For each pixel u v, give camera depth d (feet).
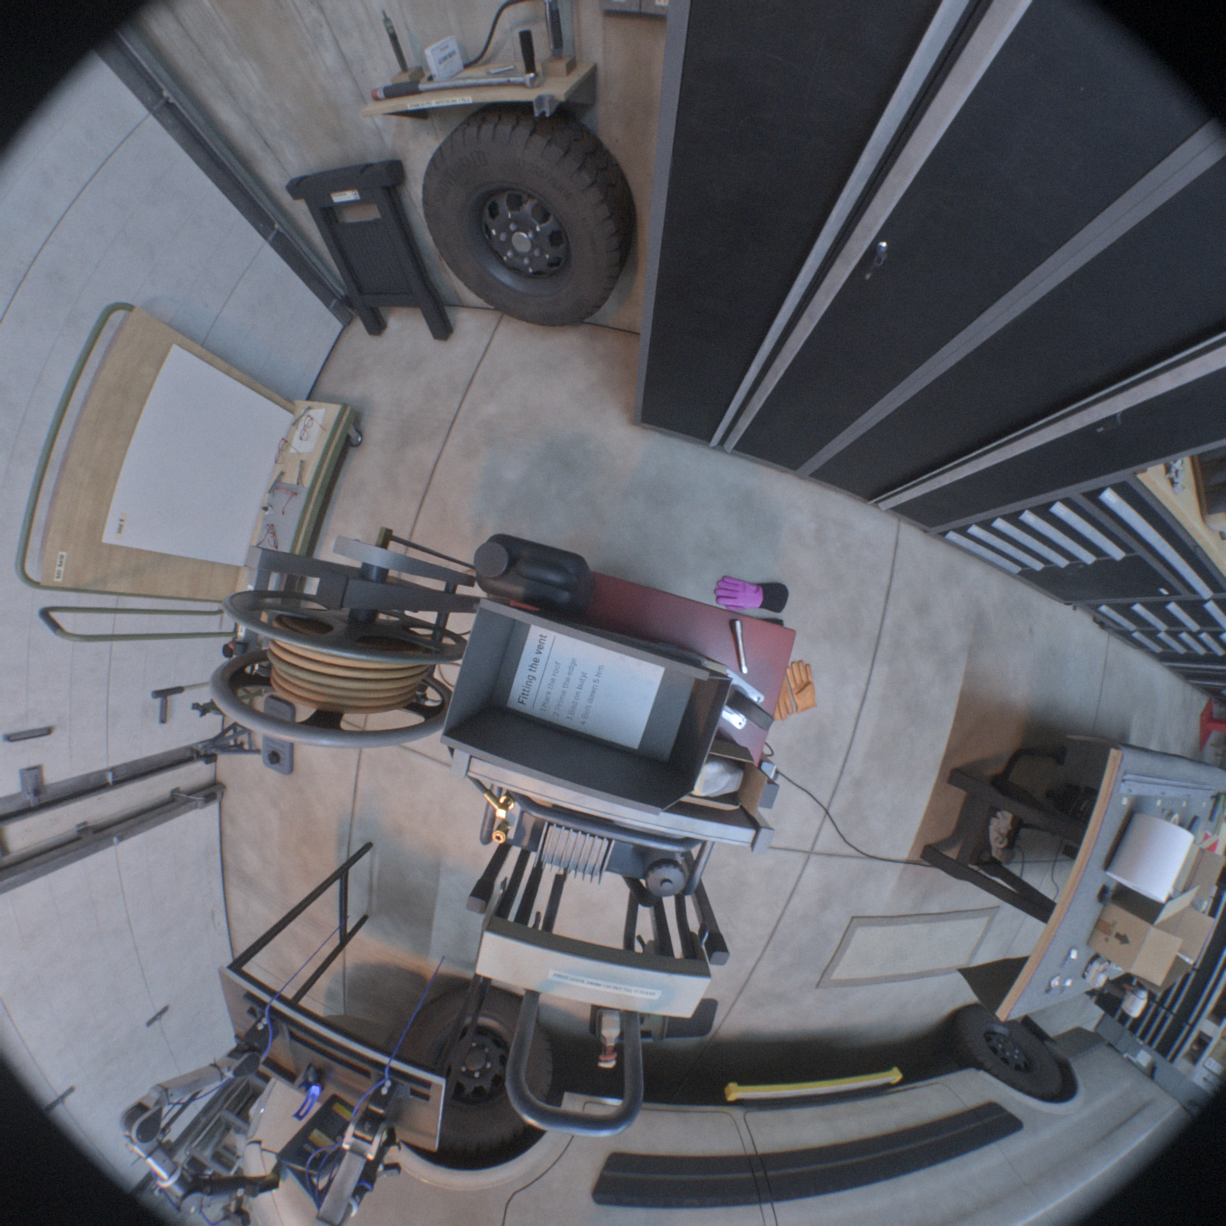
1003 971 2.544
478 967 1.341
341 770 4.466
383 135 1.999
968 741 4.541
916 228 1.199
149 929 2.623
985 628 4.617
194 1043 2.693
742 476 4.672
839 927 4.406
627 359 4.734
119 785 2.532
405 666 1.576
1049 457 2.156
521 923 1.614
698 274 2.060
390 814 4.447
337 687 1.339
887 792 4.506
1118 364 1.130
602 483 4.654
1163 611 2.937
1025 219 0.845
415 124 1.929
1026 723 4.555
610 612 1.913
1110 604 3.662
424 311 4.159
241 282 2.759
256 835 4.386
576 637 0.930
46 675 1.736
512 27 1.145
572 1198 1.545
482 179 2.115
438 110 1.812
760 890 4.438
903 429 2.828
